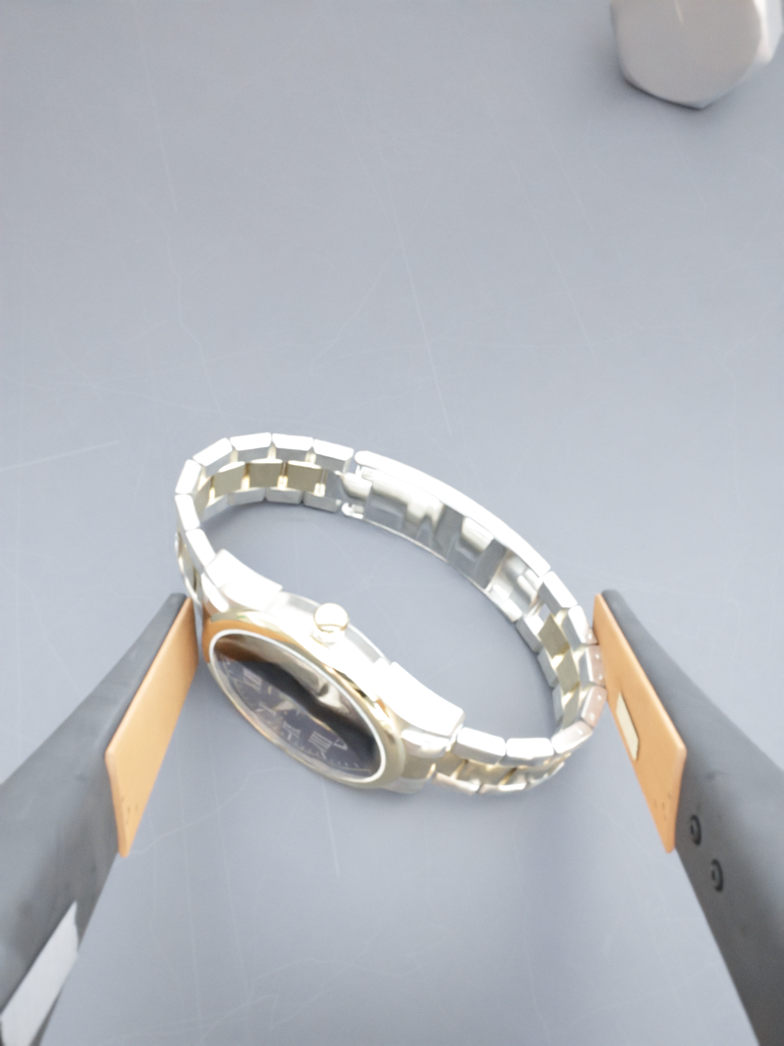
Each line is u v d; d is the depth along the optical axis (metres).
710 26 0.223
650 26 0.230
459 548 0.179
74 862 0.104
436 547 0.183
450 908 0.158
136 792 0.126
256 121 0.233
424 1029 0.150
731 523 0.193
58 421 0.193
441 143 0.234
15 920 0.090
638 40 0.234
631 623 0.149
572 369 0.207
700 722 0.120
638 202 0.229
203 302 0.209
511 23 0.254
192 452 0.192
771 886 0.092
